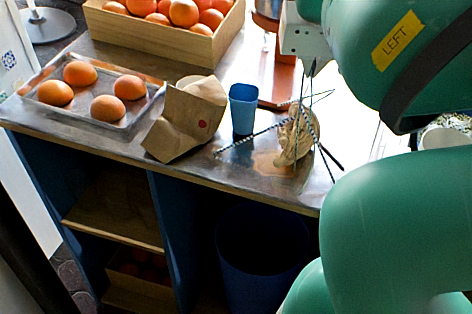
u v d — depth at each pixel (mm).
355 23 255
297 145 924
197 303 1665
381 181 229
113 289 1651
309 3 466
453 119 1230
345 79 279
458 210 220
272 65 1157
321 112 1096
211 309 1658
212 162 946
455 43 237
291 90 1106
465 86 261
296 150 918
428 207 220
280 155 929
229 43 1207
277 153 989
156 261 1678
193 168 928
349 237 224
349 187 233
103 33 1125
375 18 247
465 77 256
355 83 269
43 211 1567
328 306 386
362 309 229
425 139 888
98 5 1132
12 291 1249
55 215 1228
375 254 221
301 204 912
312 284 394
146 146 917
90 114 976
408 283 227
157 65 1117
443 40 239
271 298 1460
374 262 221
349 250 224
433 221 220
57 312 1494
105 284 1630
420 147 849
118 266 1655
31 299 1343
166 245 1208
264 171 951
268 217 1545
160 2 1161
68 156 1209
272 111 1073
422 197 222
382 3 246
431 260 224
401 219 220
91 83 1038
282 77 1133
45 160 1124
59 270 1735
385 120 275
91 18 1099
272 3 909
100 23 1104
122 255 1661
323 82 1171
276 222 1556
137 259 1694
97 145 930
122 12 1120
